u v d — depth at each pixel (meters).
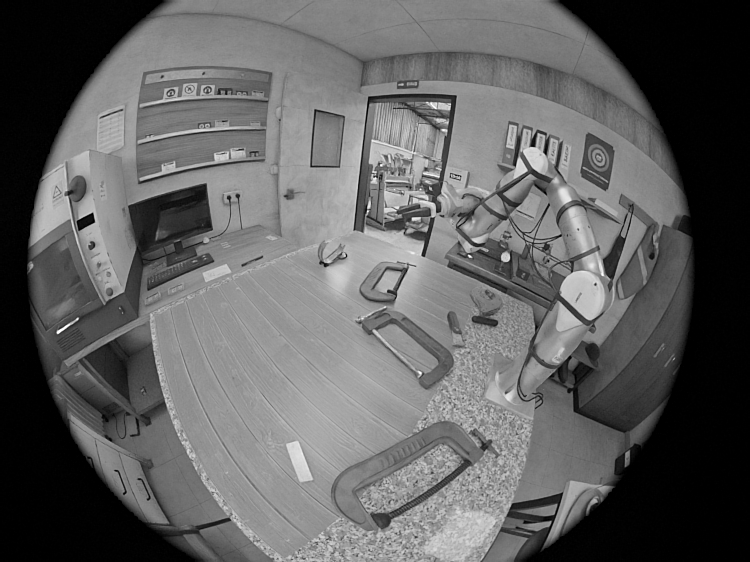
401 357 0.543
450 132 1.326
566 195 0.321
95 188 0.204
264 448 0.286
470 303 0.831
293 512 0.171
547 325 0.344
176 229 0.859
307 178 1.600
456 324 0.679
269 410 0.372
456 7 0.351
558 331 0.302
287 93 1.054
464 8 0.335
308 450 0.306
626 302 0.624
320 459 0.292
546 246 1.020
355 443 0.335
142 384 0.633
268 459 0.266
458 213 0.655
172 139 0.690
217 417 0.312
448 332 0.668
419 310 0.764
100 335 0.296
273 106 1.127
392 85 1.407
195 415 0.292
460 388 0.472
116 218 0.411
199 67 0.520
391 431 0.366
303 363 0.510
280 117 1.204
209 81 0.645
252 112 1.026
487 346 0.613
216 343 0.499
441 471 0.270
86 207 0.183
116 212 0.412
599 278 0.219
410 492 0.232
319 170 1.649
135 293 0.520
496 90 0.902
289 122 1.211
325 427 0.362
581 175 0.744
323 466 0.279
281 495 0.200
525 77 0.674
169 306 0.569
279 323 0.625
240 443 0.279
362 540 0.130
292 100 1.116
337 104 1.401
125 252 0.493
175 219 0.832
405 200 4.343
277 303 0.708
